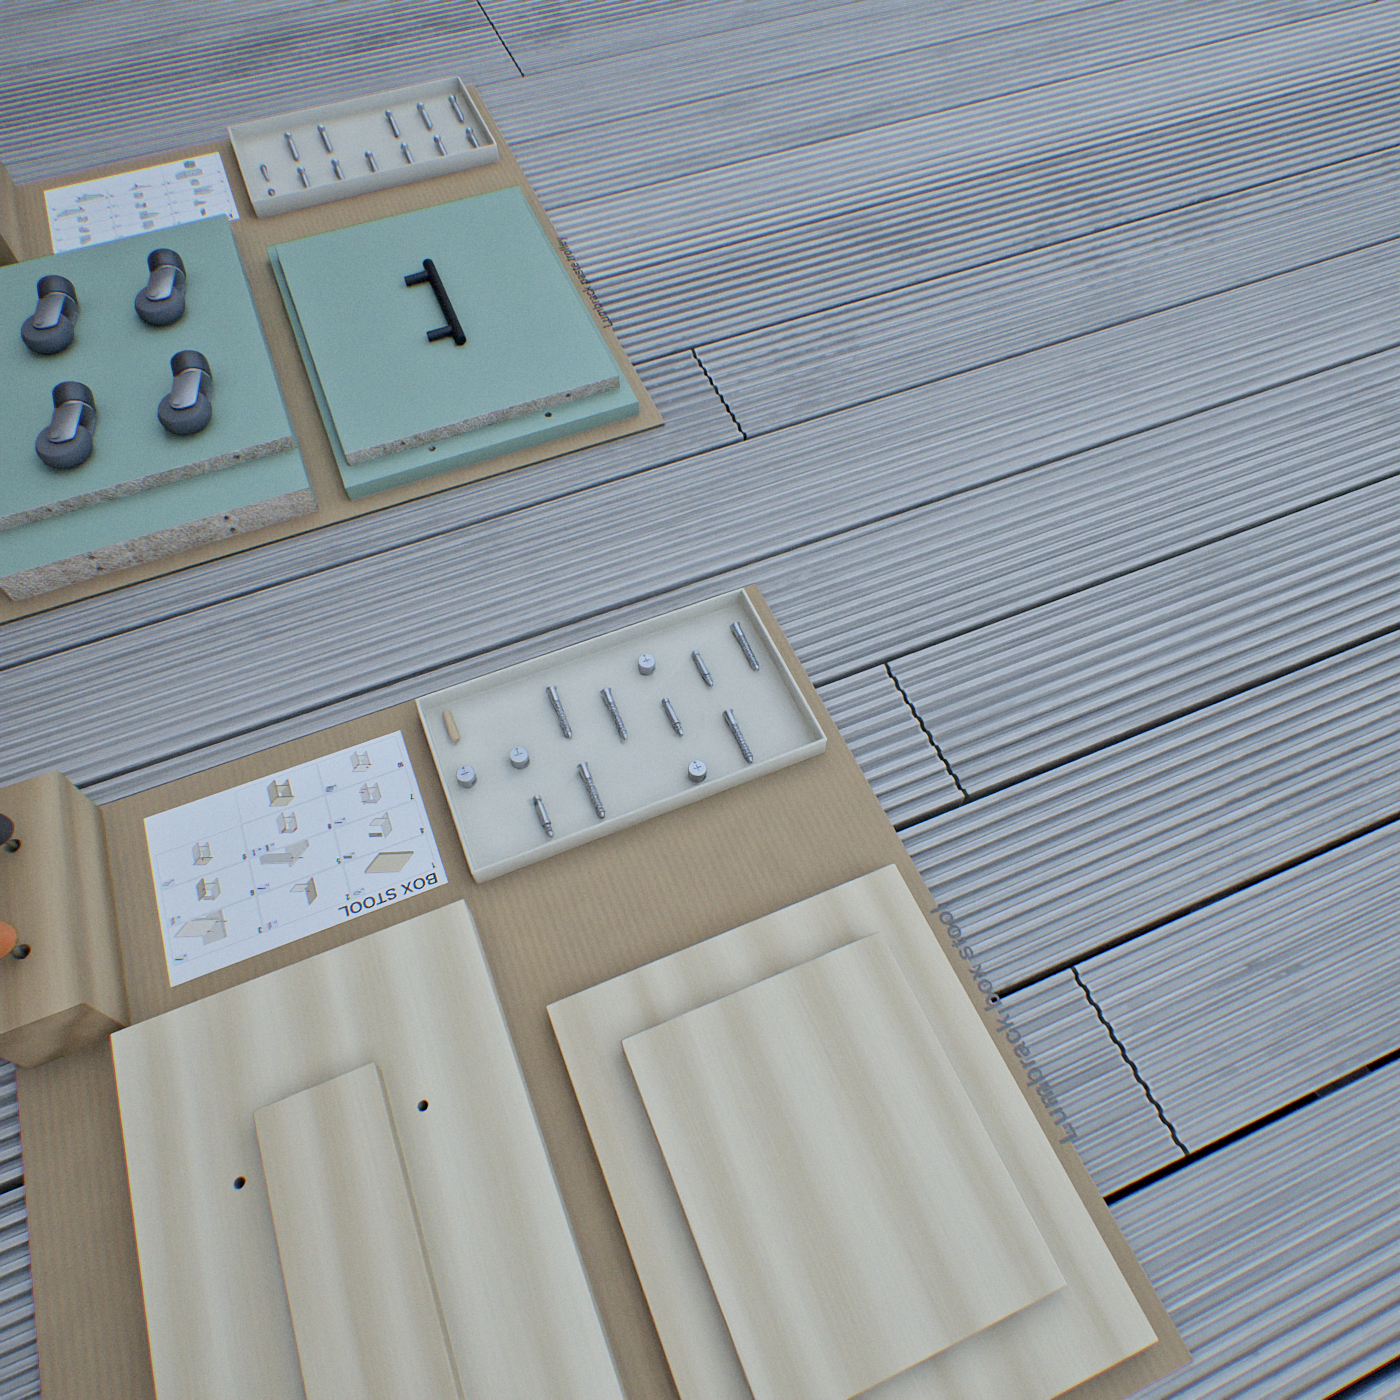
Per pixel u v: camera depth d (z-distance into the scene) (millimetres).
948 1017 752
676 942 800
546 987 782
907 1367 627
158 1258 658
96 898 787
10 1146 734
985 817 859
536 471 1060
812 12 1536
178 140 1369
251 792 867
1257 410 1102
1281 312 1185
